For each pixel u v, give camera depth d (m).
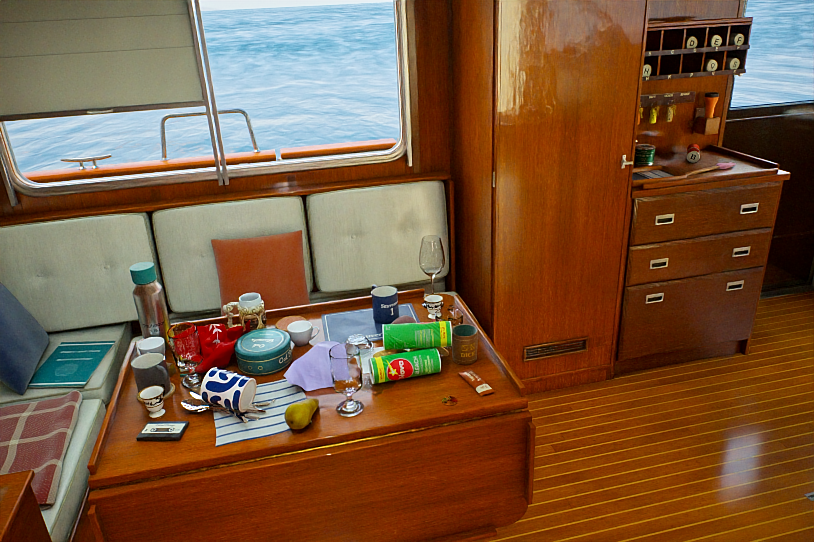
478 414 1.487
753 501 2.130
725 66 2.715
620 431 2.499
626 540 2.002
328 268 2.658
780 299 3.482
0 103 2.246
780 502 2.121
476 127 2.403
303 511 1.443
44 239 2.364
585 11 2.135
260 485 1.387
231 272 2.437
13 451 1.795
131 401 1.573
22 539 1.378
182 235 2.479
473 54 2.327
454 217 2.864
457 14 2.446
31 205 2.430
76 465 1.788
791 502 2.118
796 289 3.578
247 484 1.378
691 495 2.168
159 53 2.303
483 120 2.316
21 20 2.170
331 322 1.907
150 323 1.753
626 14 2.172
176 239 2.480
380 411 1.489
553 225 2.430
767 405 2.612
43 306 2.428
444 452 1.473
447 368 1.649
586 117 2.287
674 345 2.817
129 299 2.499
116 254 2.438
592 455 2.377
